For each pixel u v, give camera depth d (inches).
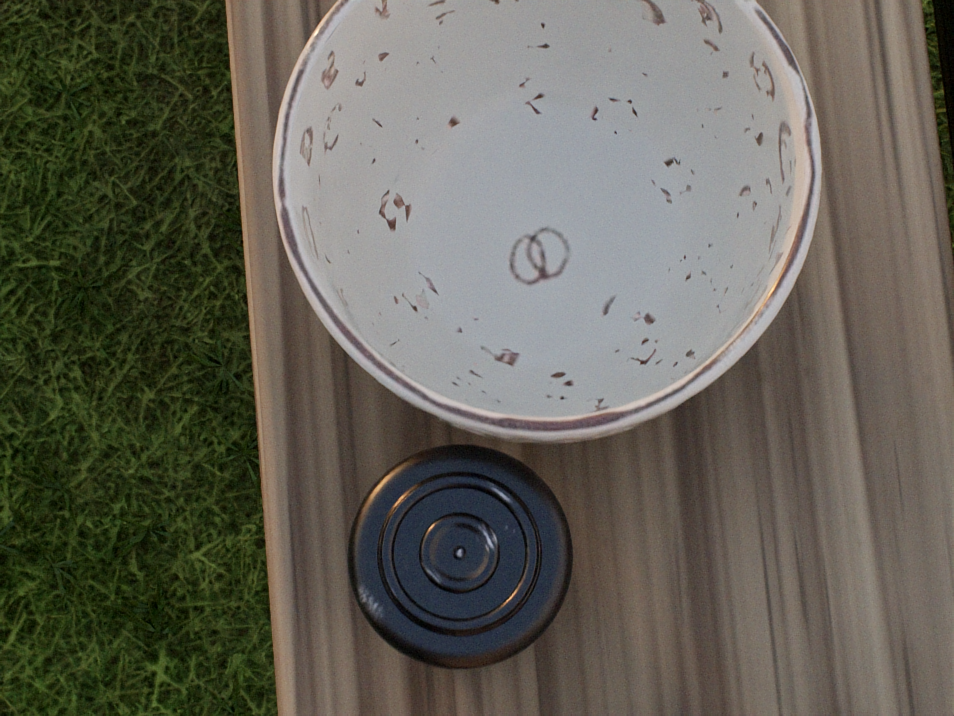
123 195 49.84
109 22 50.47
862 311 19.04
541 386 18.63
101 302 49.46
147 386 49.15
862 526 18.75
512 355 18.79
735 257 18.38
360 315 18.09
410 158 18.93
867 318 19.03
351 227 18.48
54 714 48.06
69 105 50.18
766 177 17.94
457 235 18.99
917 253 19.11
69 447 48.97
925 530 18.74
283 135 17.05
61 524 48.70
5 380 49.22
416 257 18.91
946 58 20.52
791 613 18.65
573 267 18.93
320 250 17.65
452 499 17.24
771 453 18.86
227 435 48.95
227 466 48.84
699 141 18.70
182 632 48.29
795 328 19.02
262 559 48.51
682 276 18.79
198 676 48.14
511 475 17.29
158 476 48.83
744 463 18.85
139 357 49.25
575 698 18.57
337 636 18.68
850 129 19.29
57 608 48.42
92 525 48.69
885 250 19.12
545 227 18.99
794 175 17.14
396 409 18.97
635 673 18.59
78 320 49.41
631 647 18.62
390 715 18.57
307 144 17.47
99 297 49.48
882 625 18.62
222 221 49.36
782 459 18.85
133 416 49.05
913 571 18.68
